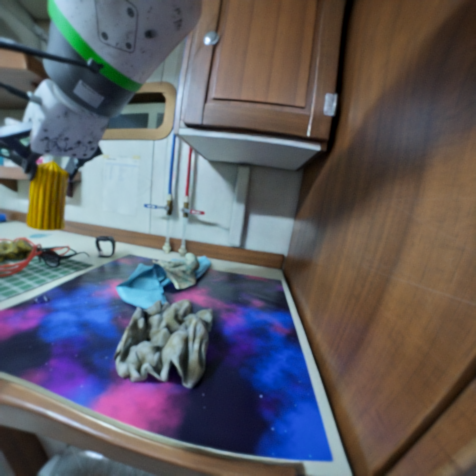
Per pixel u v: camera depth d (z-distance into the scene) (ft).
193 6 0.436
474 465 0.255
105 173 2.332
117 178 2.333
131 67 0.516
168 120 2.070
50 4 0.382
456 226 0.340
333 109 1.081
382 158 0.666
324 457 0.458
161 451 0.398
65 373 0.599
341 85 1.110
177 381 0.717
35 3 1.733
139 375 0.646
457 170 0.342
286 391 0.733
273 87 1.109
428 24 0.428
